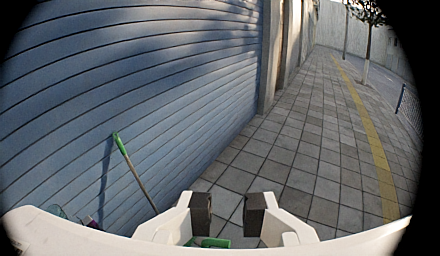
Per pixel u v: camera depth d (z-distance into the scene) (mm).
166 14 893
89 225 570
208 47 1337
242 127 2522
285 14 3126
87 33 583
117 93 829
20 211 51
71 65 578
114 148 908
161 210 1437
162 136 1214
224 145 2159
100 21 606
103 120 806
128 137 971
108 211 958
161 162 1279
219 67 1568
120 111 879
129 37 769
